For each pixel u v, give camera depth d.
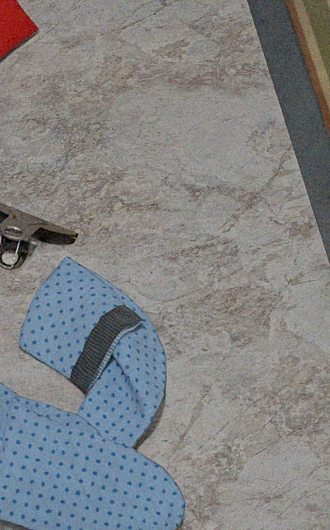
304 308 1.151
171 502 1.074
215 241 1.175
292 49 1.261
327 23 2.238
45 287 1.137
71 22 1.265
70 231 1.164
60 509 1.061
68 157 1.205
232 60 1.253
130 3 1.276
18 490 1.061
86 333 1.112
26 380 1.116
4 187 1.191
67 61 1.247
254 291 1.156
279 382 1.122
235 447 1.098
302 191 1.198
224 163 1.207
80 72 1.243
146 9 1.274
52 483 1.063
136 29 1.264
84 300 1.123
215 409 1.111
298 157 1.213
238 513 1.075
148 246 1.171
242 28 1.268
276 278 1.162
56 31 1.261
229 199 1.192
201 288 1.156
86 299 1.123
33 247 1.167
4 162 1.201
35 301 1.132
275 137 1.220
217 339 1.136
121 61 1.249
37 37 1.257
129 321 1.112
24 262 1.161
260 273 1.163
